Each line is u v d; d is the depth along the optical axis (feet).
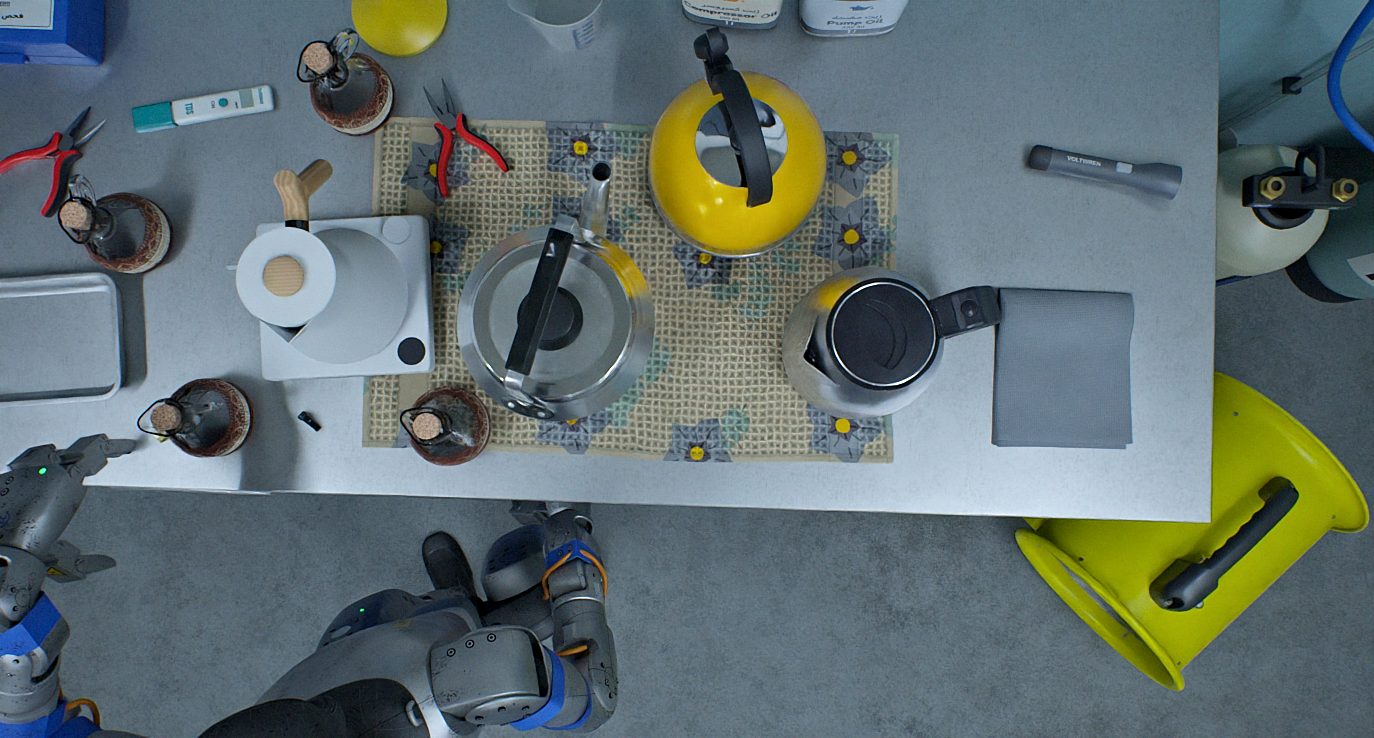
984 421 4.133
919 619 6.973
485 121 4.166
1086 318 4.079
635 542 6.994
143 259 4.010
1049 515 4.120
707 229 3.817
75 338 4.136
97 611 6.984
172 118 4.131
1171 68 4.179
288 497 7.008
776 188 3.707
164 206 4.167
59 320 4.139
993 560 6.986
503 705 3.304
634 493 4.125
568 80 4.181
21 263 4.160
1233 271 5.895
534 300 3.269
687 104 3.753
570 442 4.123
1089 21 4.186
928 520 6.995
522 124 4.165
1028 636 6.968
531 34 4.188
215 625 6.980
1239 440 5.806
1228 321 7.037
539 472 4.129
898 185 4.165
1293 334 7.033
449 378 4.132
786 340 3.891
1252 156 5.671
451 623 3.797
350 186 4.168
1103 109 4.174
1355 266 6.351
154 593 6.988
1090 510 4.120
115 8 4.194
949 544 6.990
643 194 4.155
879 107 4.175
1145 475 4.124
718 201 3.716
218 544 6.998
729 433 4.123
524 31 4.188
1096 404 4.119
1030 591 6.978
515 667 3.353
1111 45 4.182
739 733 6.950
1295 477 5.720
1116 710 6.951
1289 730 6.945
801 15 4.088
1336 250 6.457
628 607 6.979
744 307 4.139
